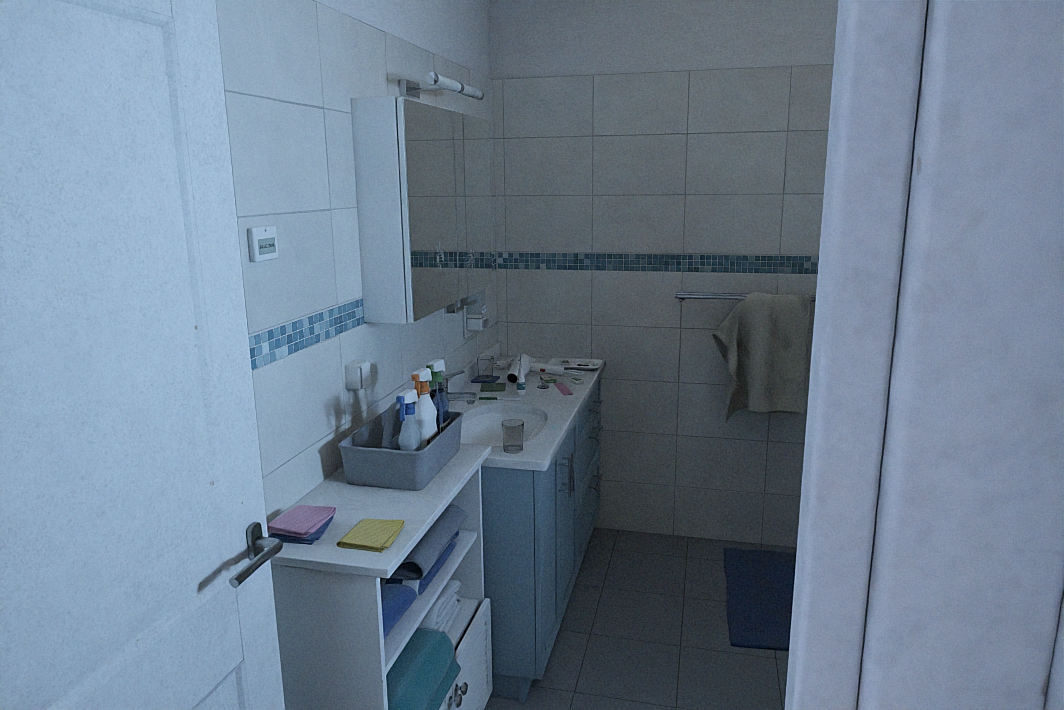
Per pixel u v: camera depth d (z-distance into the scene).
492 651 2.393
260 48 1.607
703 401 3.365
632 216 3.258
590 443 3.252
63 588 0.943
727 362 3.108
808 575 0.164
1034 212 0.134
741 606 2.936
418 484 1.874
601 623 2.847
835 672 0.167
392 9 2.266
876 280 0.147
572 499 2.853
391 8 2.259
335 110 1.939
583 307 3.401
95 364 0.973
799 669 0.170
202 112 1.136
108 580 1.012
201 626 1.193
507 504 2.264
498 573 2.324
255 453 1.306
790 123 3.026
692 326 3.302
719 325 3.273
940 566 0.152
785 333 3.065
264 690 1.367
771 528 3.420
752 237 3.159
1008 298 0.138
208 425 1.197
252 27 1.577
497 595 2.343
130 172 1.013
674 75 3.091
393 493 1.867
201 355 1.172
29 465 0.888
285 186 1.724
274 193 1.682
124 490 1.031
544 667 2.412
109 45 0.970
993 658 0.153
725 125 3.086
